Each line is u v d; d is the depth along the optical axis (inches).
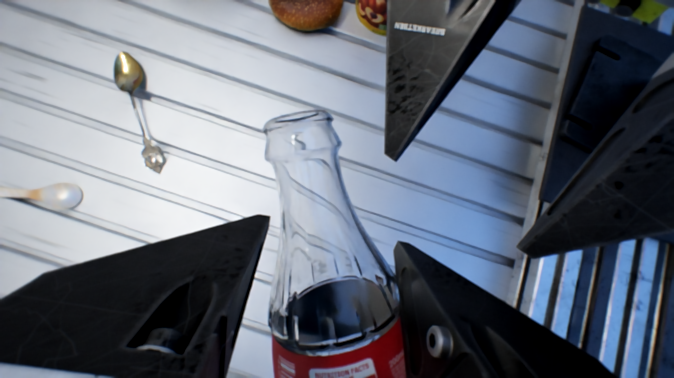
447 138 13.86
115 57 13.47
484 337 2.50
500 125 14.12
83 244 12.31
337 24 14.32
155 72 13.48
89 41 13.50
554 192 11.87
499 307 2.95
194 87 13.49
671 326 12.03
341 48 14.16
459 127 13.96
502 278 13.12
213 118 13.83
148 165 12.76
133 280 2.13
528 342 2.49
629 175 2.70
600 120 11.99
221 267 2.53
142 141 12.72
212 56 13.74
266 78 13.74
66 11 13.63
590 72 12.25
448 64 3.20
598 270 12.76
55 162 13.01
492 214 13.97
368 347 3.29
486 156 13.85
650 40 13.08
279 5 13.22
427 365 2.71
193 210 12.75
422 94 3.42
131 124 13.10
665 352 11.95
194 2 14.05
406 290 3.58
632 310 11.70
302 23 13.39
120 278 2.12
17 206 12.37
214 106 13.42
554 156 12.08
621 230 2.84
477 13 2.95
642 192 2.69
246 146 13.26
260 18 14.13
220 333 2.13
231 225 3.38
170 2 13.98
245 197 12.95
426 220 13.27
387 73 3.56
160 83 13.42
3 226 12.23
